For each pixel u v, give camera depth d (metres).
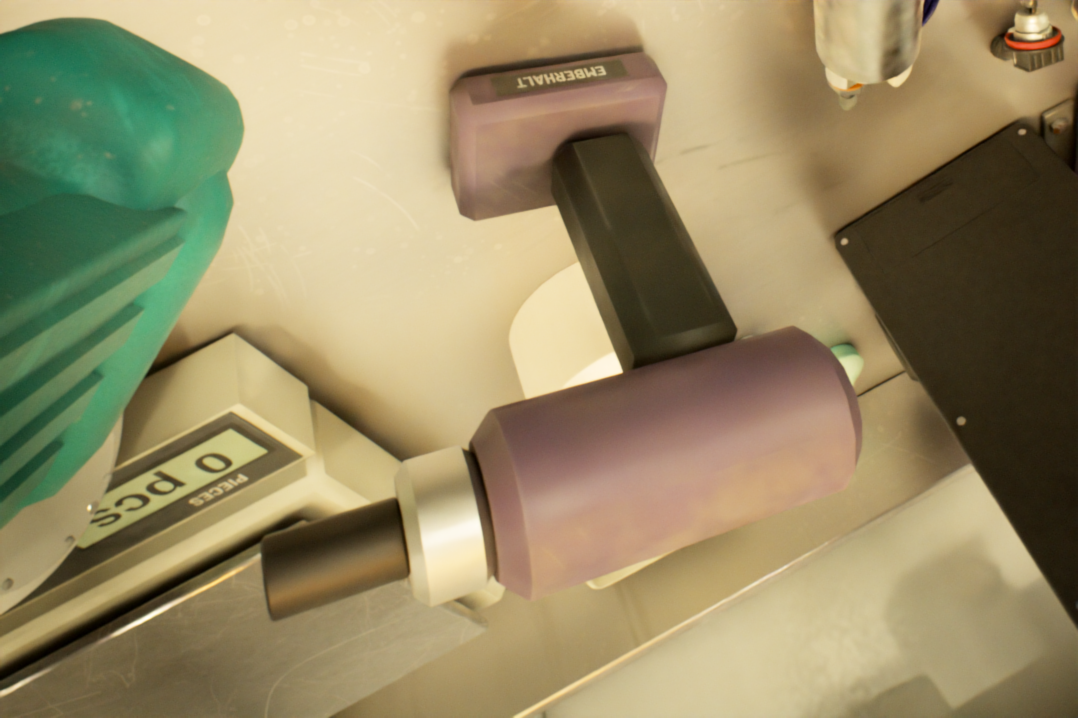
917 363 0.554
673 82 0.477
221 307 0.457
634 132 0.444
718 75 0.487
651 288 0.367
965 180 0.608
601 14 0.432
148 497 0.454
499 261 0.514
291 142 0.411
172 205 0.063
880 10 0.420
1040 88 0.609
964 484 0.768
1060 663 0.678
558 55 0.437
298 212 0.438
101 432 0.066
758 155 0.542
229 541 0.478
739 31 0.472
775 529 0.752
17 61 0.058
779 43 0.489
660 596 0.743
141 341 0.065
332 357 0.512
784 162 0.555
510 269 0.522
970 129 0.608
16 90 0.057
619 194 0.402
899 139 0.585
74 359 0.054
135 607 0.483
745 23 0.470
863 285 0.594
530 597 0.298
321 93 0.401
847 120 0.553
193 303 0.449
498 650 0.749
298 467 0.482
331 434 0.510
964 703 0.678
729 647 0.739
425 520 0.288
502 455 0.299
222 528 0.474
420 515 0.288
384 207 0.456
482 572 0.292
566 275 0.536
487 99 0.408
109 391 0.064
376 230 0.464
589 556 0.297
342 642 0.560
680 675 0.735
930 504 0.765
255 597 0.490
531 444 0.301
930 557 0.741
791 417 0.324
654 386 0.324
